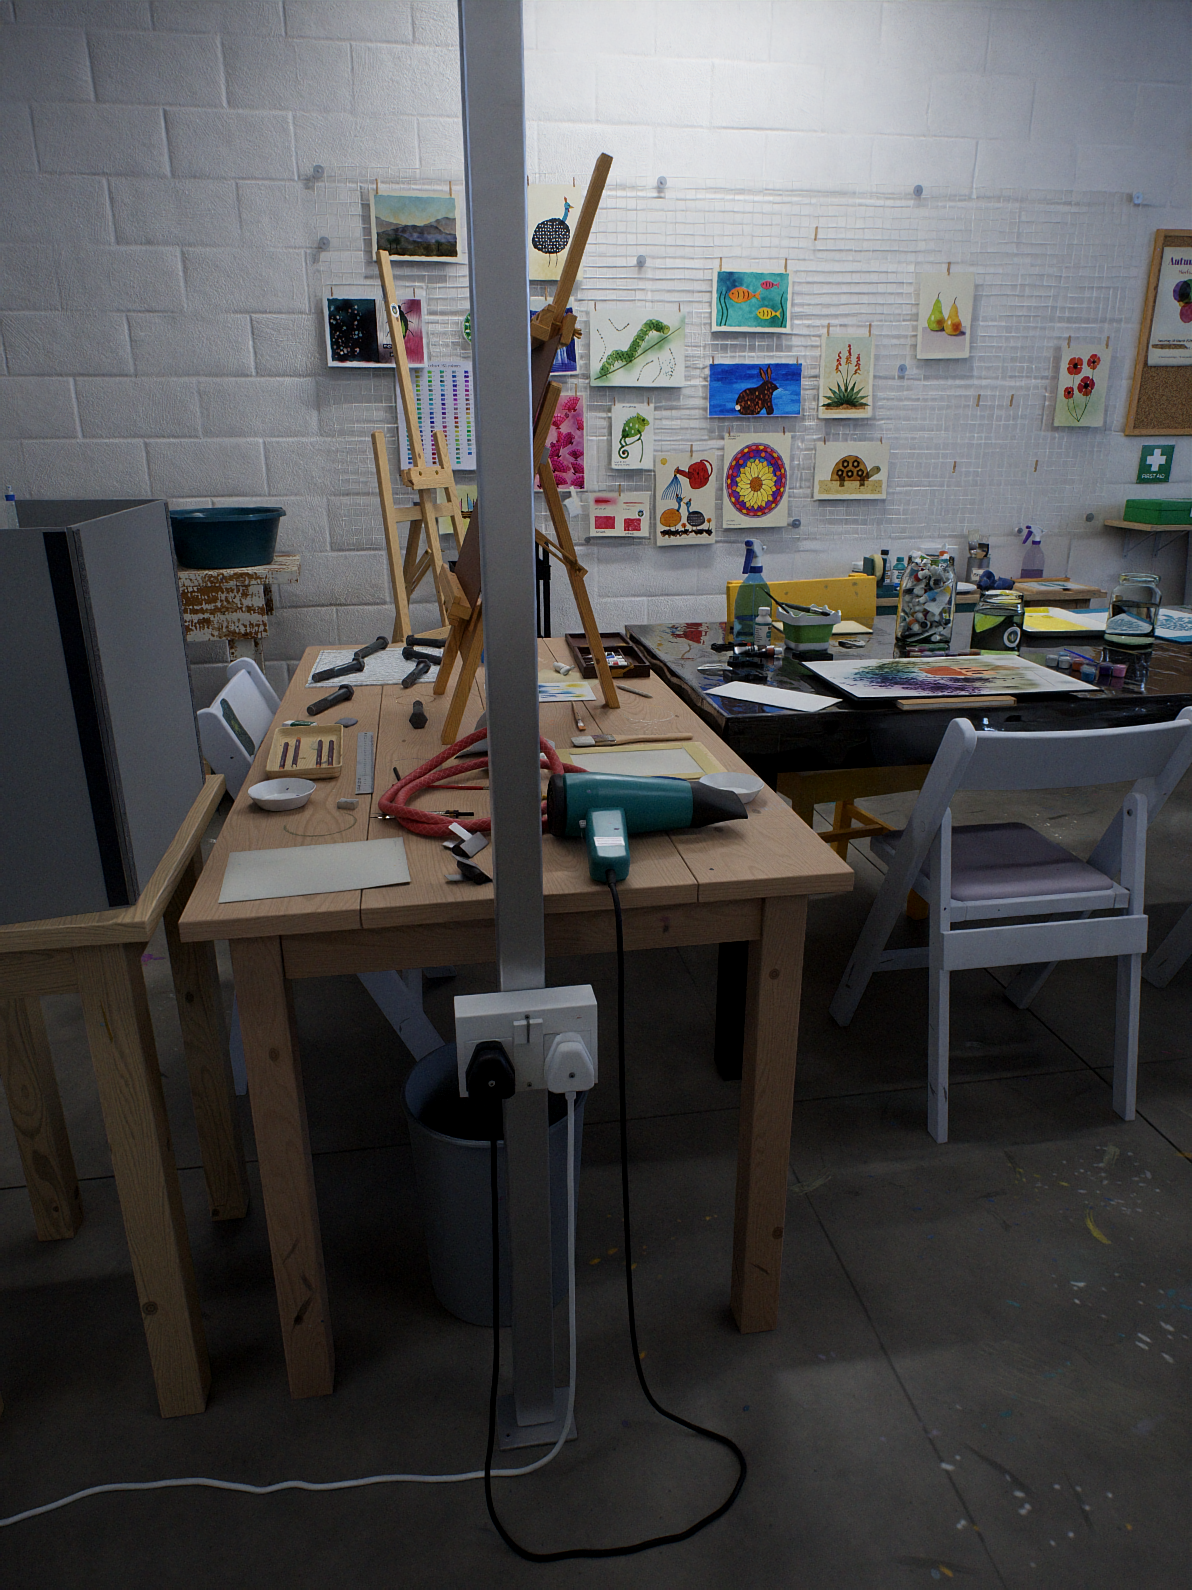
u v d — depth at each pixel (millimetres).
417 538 3363
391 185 3470
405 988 1987
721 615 4151
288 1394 1396
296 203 3441
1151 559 4380
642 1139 1893
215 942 2629
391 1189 1772
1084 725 1937
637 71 3476
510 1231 1235
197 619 3238
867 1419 1357
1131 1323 1500
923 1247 1641
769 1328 1488
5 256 3355
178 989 1556
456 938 1210
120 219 3375
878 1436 1334
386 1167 1824
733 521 3997
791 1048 1332
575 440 3811
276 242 3468
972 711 1841
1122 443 4191
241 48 3278
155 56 3246
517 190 874
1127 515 4200
